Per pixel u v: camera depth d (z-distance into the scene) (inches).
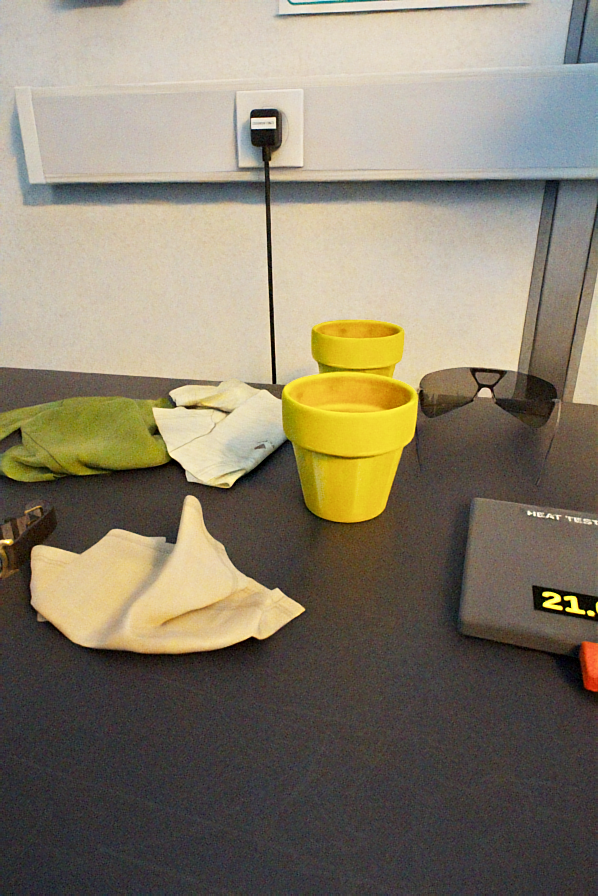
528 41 26.55
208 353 35.84
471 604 13.12
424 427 24.76
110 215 33.77
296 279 32.95
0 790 9.67
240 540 16.75
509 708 11.18
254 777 9.85
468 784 9.74
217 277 33.87
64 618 13.09
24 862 8.62
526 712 11.09
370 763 10.10
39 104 30.28
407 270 31.51
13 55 31.48
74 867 8.55
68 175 31.45
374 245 31.37
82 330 37.05
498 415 26.08
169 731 10.70
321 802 9.44
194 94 28.54
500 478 20.27
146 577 14.77
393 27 27.42
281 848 8.78
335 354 23.94
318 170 28.71
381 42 27.75
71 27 30.34
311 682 11.81
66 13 30.13
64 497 19.25
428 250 30.89
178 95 28.71
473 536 15.74
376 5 27.03
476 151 26.96
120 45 30.18
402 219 30.57
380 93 26.87
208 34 29.14
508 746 10.40
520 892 8.23
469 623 12.75
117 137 30.09
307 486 17.67
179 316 35.30
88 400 26.46
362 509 17.41
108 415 22.27
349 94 27.15
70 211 34.18
